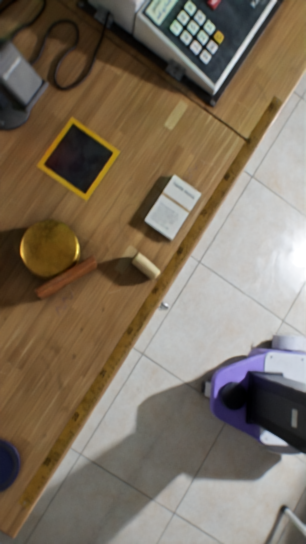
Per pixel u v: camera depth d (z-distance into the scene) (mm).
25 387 914
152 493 1836
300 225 2051
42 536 1750
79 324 944
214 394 1665
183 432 1879
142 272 976
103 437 1821
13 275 929
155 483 1842
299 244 2042
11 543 1728
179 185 995
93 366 941
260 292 1990
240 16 1021
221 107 1041
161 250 988
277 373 1701
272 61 1074
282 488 1933
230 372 1682
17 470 891
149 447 1850
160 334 1897
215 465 1891
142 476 1835
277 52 1078
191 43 981
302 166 2078
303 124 2097
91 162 976
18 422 906
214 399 1663
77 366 936
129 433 1840
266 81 1067
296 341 1848
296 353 1743
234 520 1885
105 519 1796
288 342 1849
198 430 1890
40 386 920
